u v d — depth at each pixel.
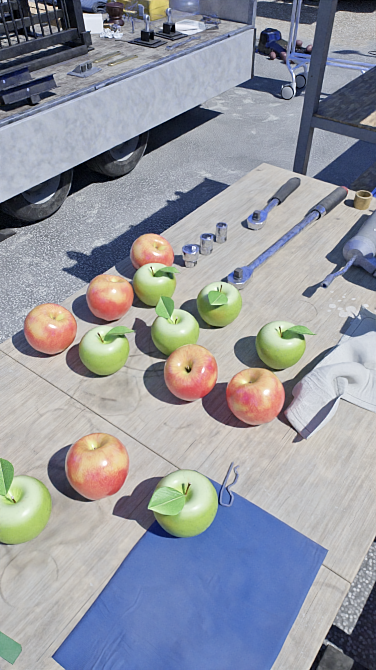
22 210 2.662
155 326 0.836
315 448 0.740
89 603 0.589
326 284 0.944
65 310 0.853
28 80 2.551
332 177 3.222
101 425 0.766
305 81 4.306
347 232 1.149
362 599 1.433
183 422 0.771
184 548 0.634
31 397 0.804
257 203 1.239
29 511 0.600
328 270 1.047
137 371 0.844
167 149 3.500
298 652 0.555
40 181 2.532
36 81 2.438
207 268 1.049
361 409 0.791
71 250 2.635
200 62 3.151
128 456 0.667
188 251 1.052
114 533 0.647
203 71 3.208
